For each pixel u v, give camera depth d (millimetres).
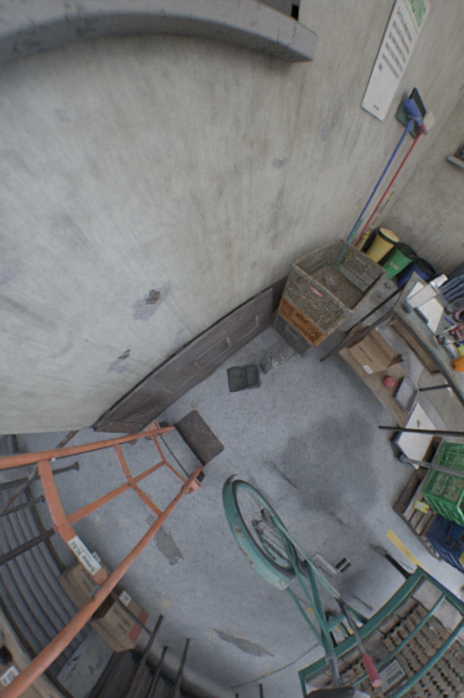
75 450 300
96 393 541
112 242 244
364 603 489
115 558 653
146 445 1000
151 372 762
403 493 816
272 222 506
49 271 183
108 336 418
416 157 497
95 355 423
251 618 515
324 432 1038
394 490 848
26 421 308
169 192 238
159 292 451
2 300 134
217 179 269
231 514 484
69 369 367
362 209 805
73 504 773
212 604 567
